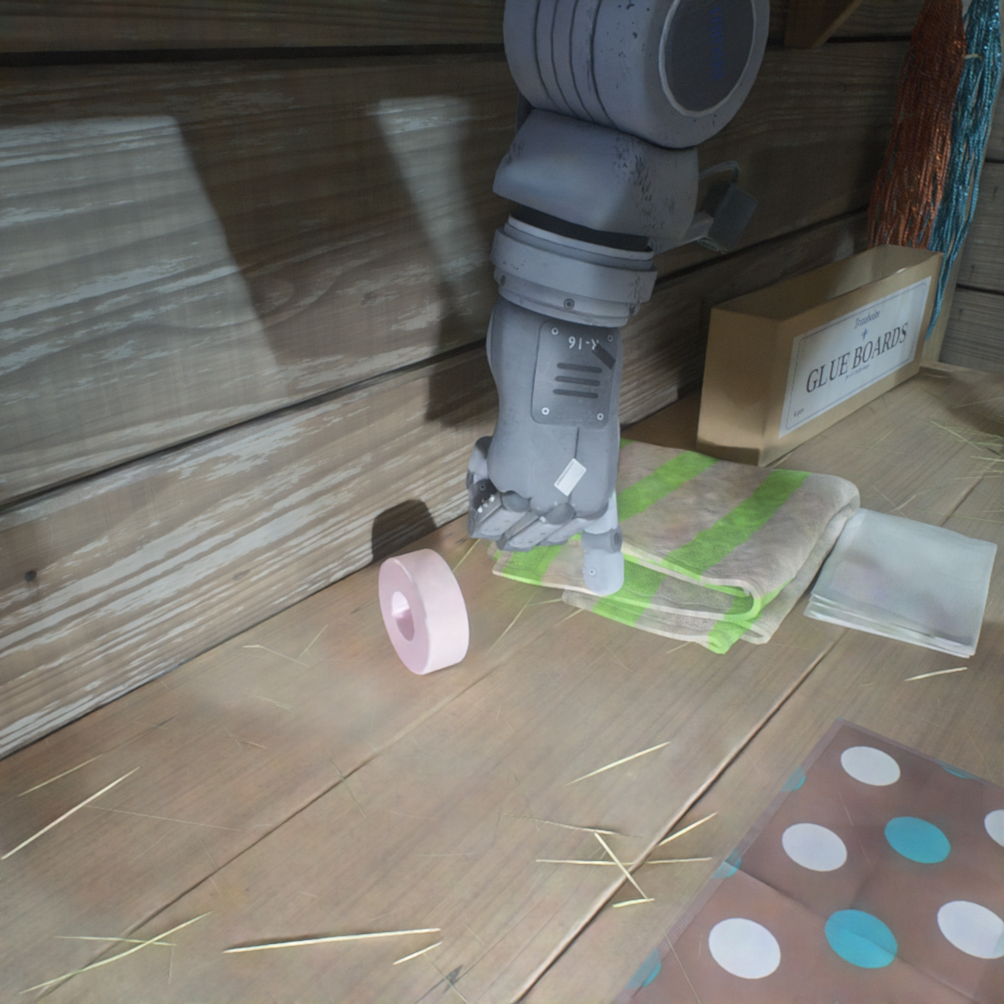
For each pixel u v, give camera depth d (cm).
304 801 47.4
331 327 59.2
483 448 42.5
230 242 51.8
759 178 98.2
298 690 55.1
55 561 49.3
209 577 57.4
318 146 54.5
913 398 98.8
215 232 50.9
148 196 47.4
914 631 59.1
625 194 34.2
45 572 49.0
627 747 51.1
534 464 38.0
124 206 46.6
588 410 38.5
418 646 54.5
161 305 49.7
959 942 40.4
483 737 51.6
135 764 49.5
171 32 45.8
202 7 46.6
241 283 53.2
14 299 43.9
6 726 49.9
